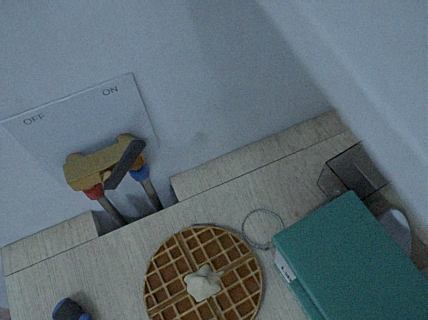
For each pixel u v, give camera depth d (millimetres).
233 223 602
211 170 649
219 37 429
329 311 427
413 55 119
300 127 679
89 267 583
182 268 562
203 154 636
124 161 436
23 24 322
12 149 439
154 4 359
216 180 639
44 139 440
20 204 536
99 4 336
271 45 478
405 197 117
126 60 401
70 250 597
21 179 491
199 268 555
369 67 118
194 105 514
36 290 571
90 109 431
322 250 459
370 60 119
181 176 647
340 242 463
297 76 560
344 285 439
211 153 644
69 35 349
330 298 433
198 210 616
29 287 574
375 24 126
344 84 125
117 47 382
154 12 366
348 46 122
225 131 604
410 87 113
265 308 540
